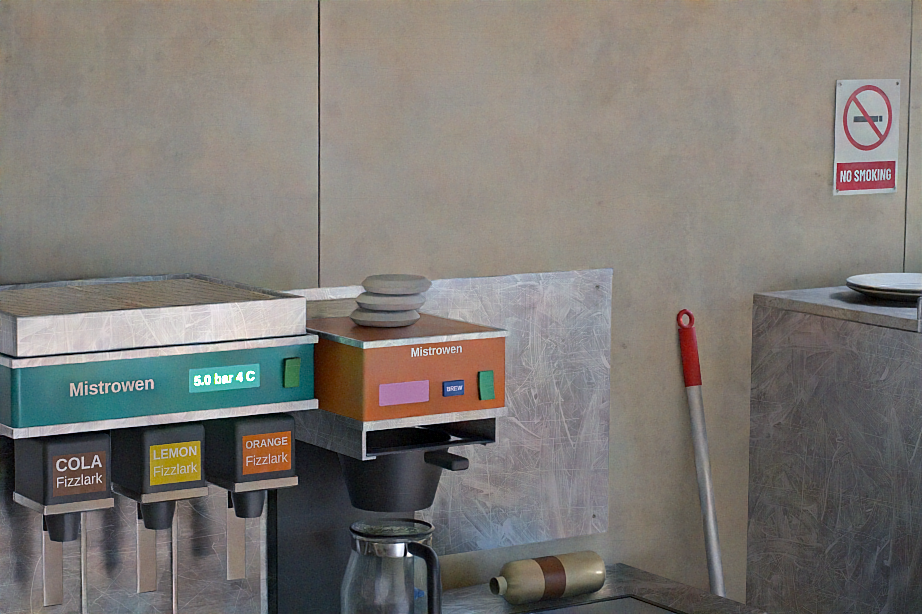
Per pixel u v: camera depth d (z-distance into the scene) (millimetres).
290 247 3547
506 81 3725
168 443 2966
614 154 3857
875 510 3829
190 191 3445
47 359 2873
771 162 4041
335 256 3591
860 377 3838
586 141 3823
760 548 4076
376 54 3591
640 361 3934
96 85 3346
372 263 3628
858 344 3837
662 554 4006
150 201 3412
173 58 3407
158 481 2964
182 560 3152
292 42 3510
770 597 4062
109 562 3093
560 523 3880
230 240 3490
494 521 3807
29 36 3283
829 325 3892
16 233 3305
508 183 3749
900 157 4202
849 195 4146
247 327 3032
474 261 3731
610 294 3883
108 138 3365
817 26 4063
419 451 3122
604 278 3873
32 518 3027
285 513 3248
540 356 3820
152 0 3379
